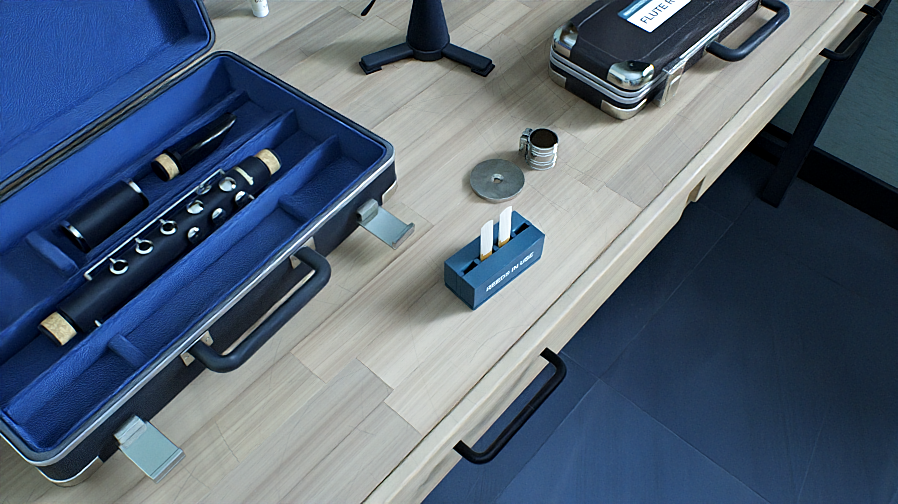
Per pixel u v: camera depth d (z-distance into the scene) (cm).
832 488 130.5
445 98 77.2
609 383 142.3
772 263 158.9
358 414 56.6
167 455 52.7
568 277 64.1
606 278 66.2
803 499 129.4
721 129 74.8
